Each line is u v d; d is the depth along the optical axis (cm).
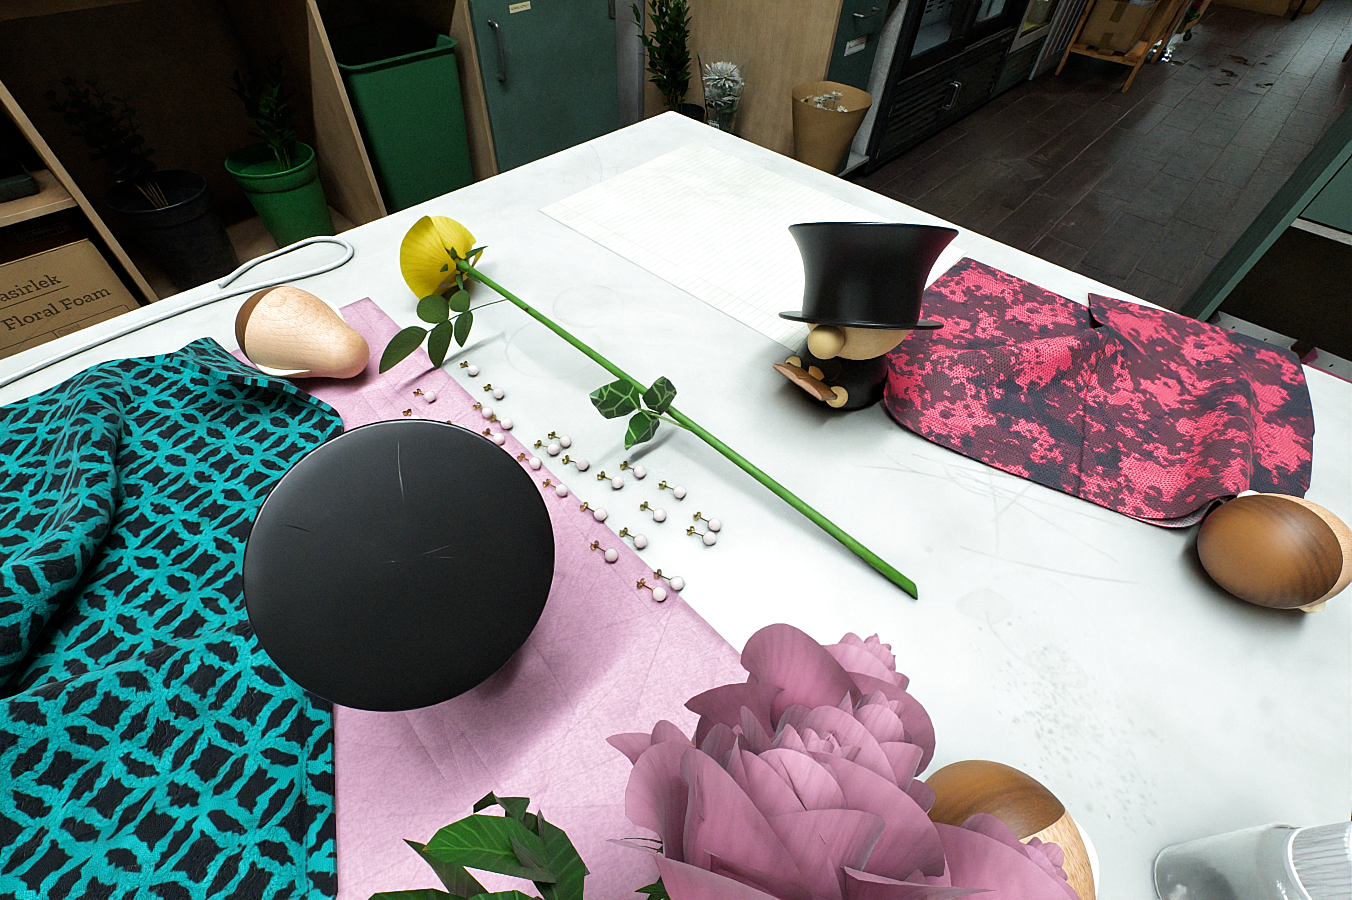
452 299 39.7
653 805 12.1
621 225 56.7
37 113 158.7
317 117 171.6
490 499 21.7
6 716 24.2
